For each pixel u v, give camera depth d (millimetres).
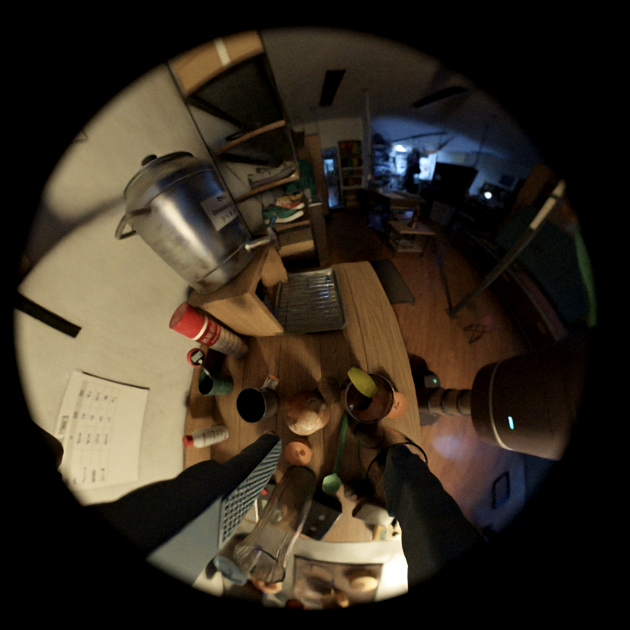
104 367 71
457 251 1420
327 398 265
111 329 94
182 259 155
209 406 282
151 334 178
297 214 578
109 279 88
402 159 3114
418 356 913
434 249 1550
